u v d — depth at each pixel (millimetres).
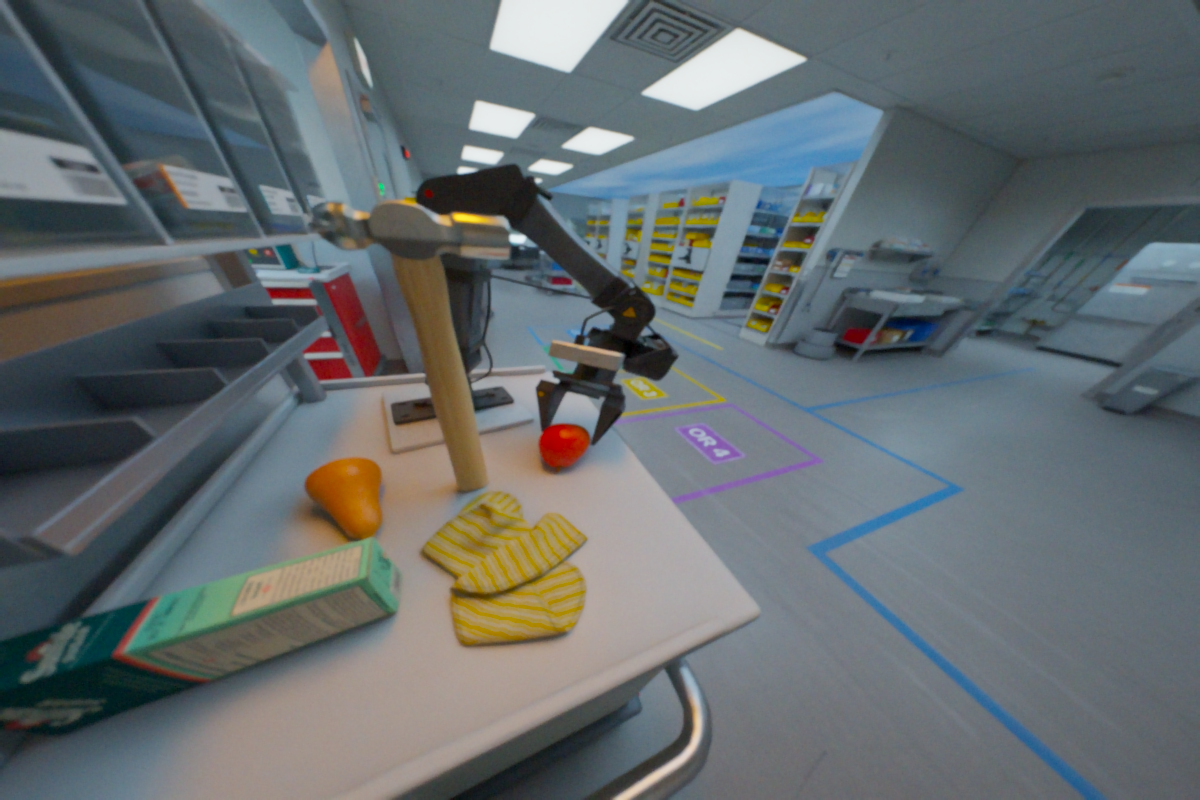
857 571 1225
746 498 1537
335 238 196
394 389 618
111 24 187
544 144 4555
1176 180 2752
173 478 371
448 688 226
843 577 1196
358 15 2019
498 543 321
